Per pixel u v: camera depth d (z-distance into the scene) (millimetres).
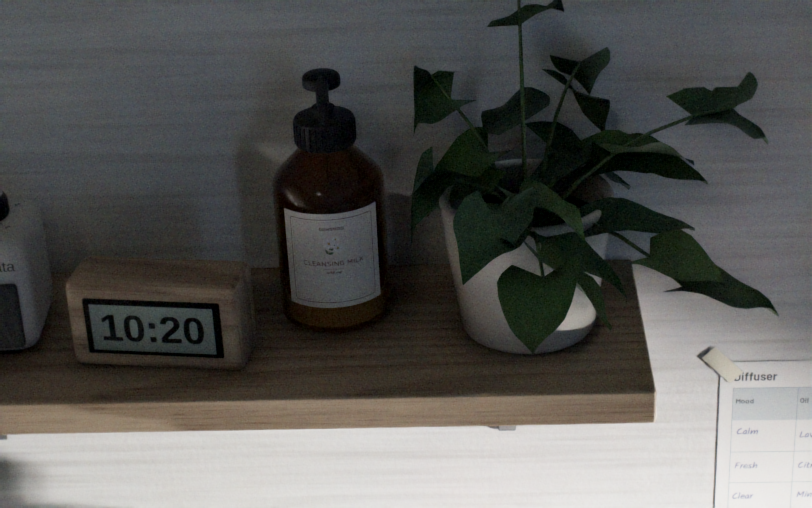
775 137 1034
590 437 1131
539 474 1145
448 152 976
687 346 1099
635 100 1026
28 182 1063
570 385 932
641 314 1006
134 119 1042
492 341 963
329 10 1007
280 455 1145
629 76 1019
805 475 1138
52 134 1048
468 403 929
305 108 1035
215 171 1055
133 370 967
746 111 1027
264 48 1019
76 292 952
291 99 1033
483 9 1004
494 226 871
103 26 1016
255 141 1046
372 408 933
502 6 1003
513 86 1025
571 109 1030
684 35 1007
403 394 930
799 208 1054
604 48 988
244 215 1068
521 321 853
